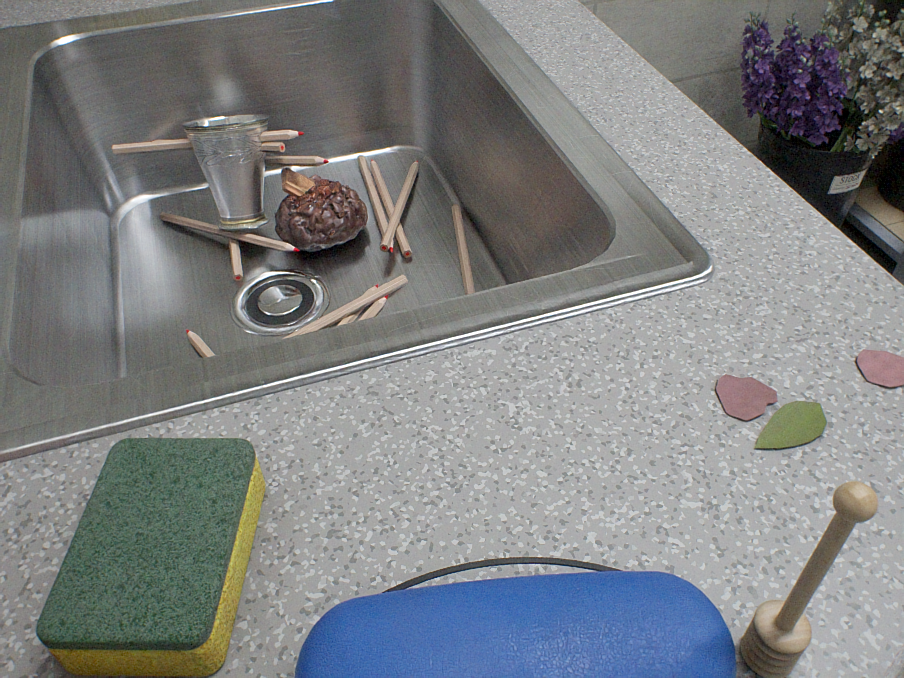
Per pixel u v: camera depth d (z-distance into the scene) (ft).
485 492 1.223
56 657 0.998
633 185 1.779
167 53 2.540
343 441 1.301
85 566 1.034
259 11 2.550
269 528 1.188
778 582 1.107
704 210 1.727
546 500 1.210
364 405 1.355
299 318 2.333
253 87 2.691
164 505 1.097
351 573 1.132
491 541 1.162
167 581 1.015
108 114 2.592
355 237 2.604
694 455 1.263
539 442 1.289
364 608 0.960
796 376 1.378
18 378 1.410
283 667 1.039
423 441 1.296
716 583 1.108
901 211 6.104
